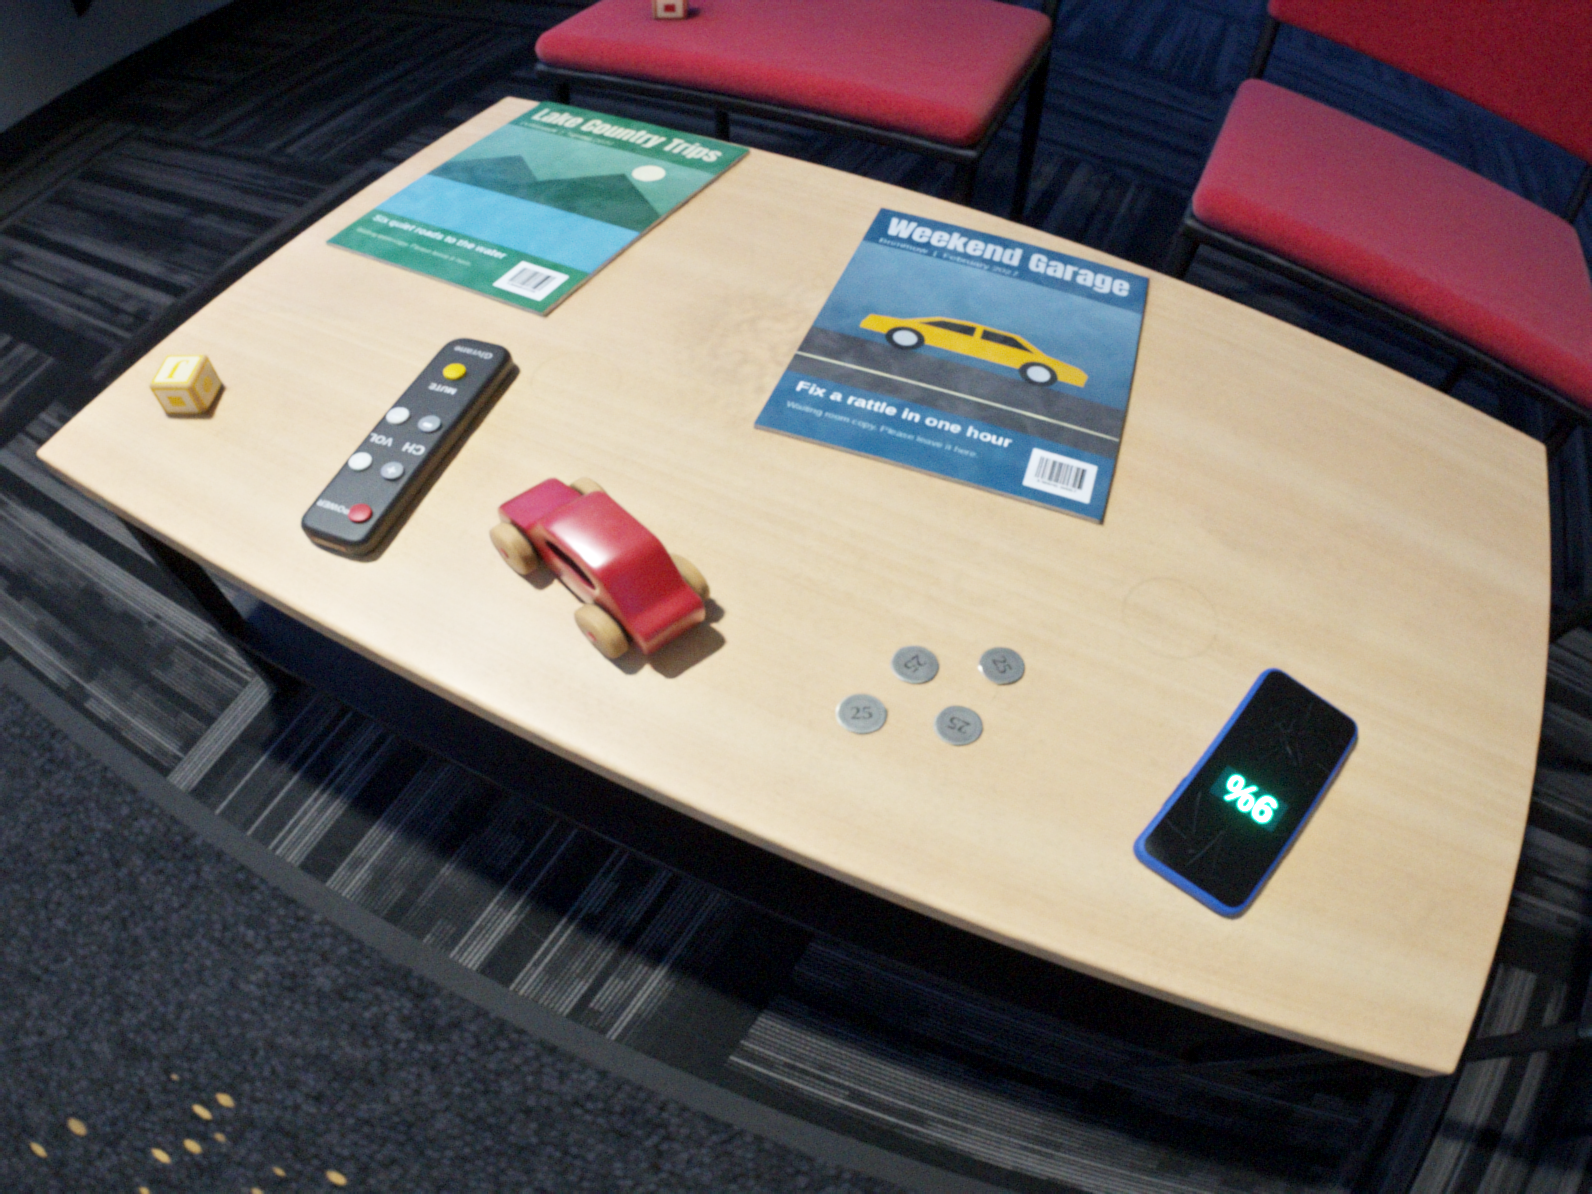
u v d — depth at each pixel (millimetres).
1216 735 477
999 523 569
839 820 464
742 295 691
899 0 979
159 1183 648
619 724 498
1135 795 464
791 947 829
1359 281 719
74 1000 762
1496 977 724
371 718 822
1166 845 436
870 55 879
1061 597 538
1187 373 646
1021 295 685
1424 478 588
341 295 704
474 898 860
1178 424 616
